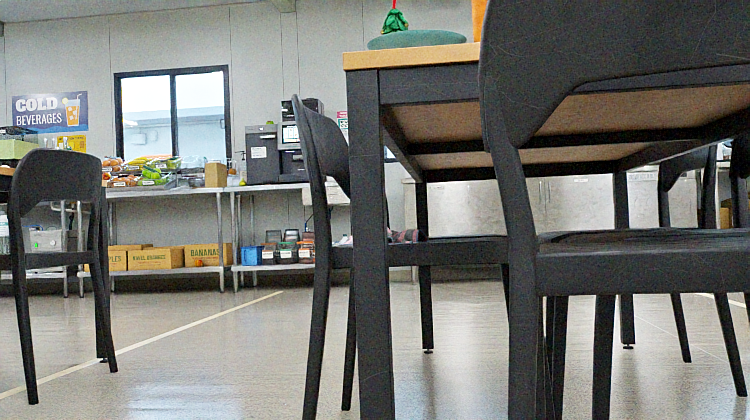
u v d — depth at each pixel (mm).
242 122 6617
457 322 3513
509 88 749
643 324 3184
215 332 3528
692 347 2578
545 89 727
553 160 2528
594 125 1636
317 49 6537
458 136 1730
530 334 746
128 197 6155
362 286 954
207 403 2037
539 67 727
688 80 914
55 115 6851
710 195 1883
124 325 3979
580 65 706
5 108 6924
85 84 6823
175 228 6682
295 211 6535
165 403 2060
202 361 2726
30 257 2217
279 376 2377
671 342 2699
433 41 967
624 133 1772
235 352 2901
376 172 955
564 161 2591
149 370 2587
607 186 5633
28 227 6873
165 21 6731
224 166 6117
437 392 2051
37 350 3188
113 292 6533
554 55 717
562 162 2632
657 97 1289
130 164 6436
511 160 758
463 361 2500
